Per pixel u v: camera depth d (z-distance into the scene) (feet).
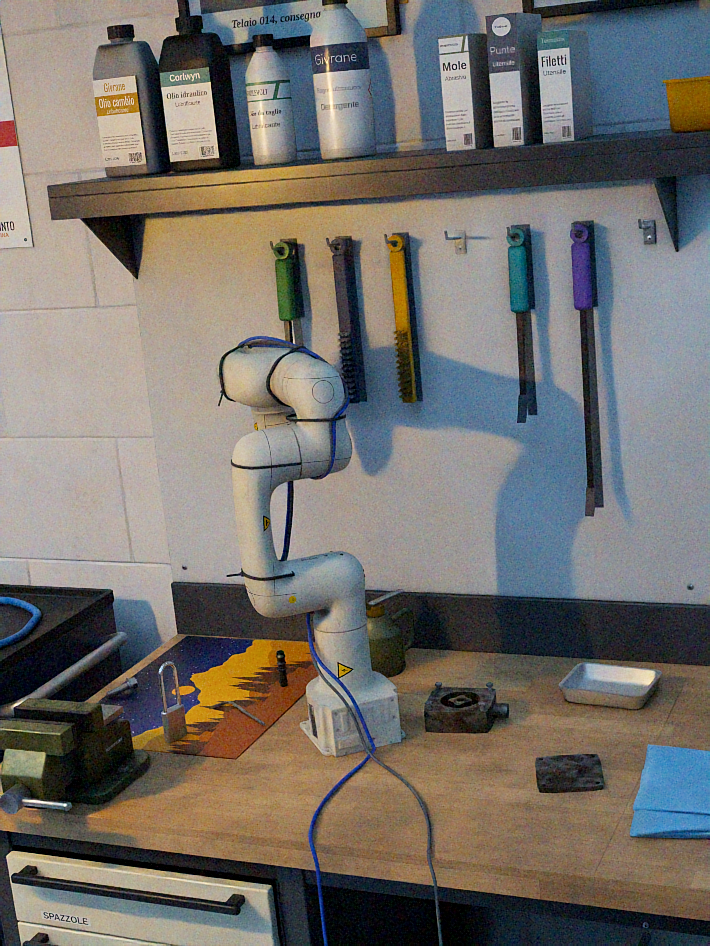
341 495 8.186
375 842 6.105
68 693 8.533
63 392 9.093
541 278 7.412
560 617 7.842
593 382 7.451
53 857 6.881
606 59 7.299
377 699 6.955
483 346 7.628
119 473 9.098
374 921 7.494
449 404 7.789
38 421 9.226
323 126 7.172
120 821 6.525
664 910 5.596
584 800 6.291
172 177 7.262
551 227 7.322
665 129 6.979
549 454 7.647
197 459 8.488
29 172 8.765
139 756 7.042
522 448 7.696
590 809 6.208
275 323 8.059
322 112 7.153
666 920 5.770
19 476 9.400
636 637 7.704
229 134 7.467
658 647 7.671
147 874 6.641
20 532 9.517
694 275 7.114
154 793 6.752
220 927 6.551
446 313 7.659
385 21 7.649
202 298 8.193
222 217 8.011
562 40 6.535
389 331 7.810
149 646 9.360
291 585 6.828
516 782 6.516
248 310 8.102
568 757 6.658
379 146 7.883
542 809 6.248
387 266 7.716
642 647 7.706
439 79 7.650
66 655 8.510
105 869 6.727
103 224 7.984
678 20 7.119
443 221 7.531
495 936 8.935
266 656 8.318
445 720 7.080
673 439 7.371
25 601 8.892
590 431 7.375
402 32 7.660
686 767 6.266
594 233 7.247
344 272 7.714
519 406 7.449
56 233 8.804
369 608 7.832
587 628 7.798
